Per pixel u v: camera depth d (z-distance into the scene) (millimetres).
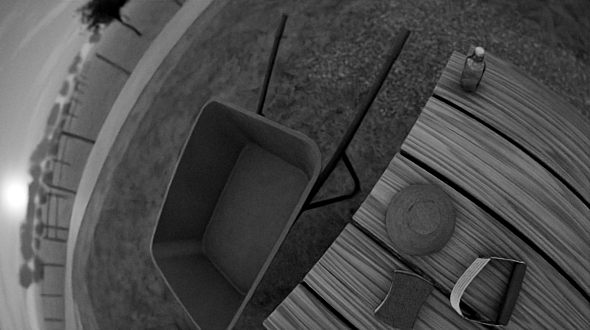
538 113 245
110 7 4866
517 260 221
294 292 380
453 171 314
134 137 2537
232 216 979
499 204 262
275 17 1845
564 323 122
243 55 1864
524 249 219
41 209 19453
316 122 1331
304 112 1389
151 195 1958
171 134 2030
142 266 1788
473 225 277
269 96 1563
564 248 172
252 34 1914
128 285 1860
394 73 1182
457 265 273
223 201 1022
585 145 174
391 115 1132
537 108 247
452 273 273
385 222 347
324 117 1316
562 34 601
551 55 670
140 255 1831
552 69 668
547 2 653
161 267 859
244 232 930
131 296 1797
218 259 982
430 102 359
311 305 359
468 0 1027
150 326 1561
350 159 1177
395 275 293
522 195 243
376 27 1320
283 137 676
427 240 272
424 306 277
